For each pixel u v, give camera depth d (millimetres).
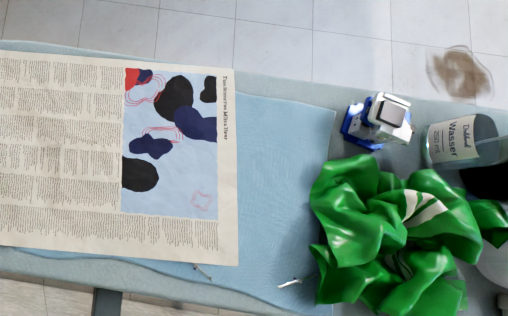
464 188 617
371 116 584
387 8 1652
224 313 1416
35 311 1029
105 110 648
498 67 1593
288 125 640
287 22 1644
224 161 629
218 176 625
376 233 529
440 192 566
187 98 651
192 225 607
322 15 1649
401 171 624
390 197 570
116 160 631
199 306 1422
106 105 650
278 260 598
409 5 1653
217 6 1663
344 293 550
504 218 559
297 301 585
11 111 651
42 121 645
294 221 609
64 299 1248
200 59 1616
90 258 603
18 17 1664
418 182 589
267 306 586
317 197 607
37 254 603
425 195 541
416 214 556
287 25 1642
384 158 629
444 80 1584
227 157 630
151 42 1633
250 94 653
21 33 1649
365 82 1587
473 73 1589
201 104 649
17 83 661
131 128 642
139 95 653
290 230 607
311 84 655
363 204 573
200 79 657
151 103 650
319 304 584
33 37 1644
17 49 674
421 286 526
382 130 580
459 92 1574
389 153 630
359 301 586
